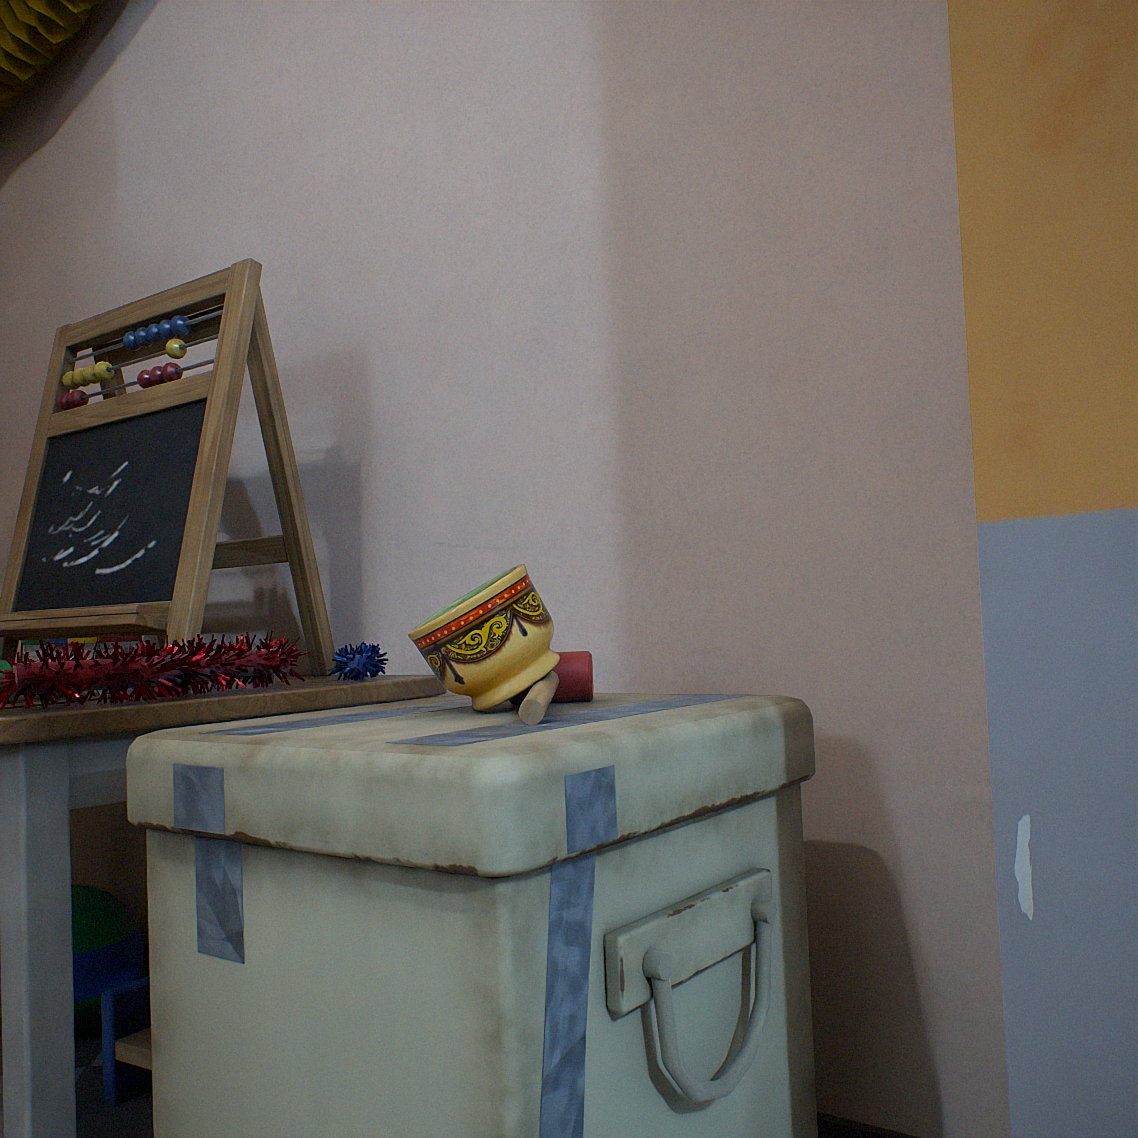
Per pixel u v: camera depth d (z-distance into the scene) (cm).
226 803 61.9
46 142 155.6
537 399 101.9
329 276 119.3
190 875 66.0
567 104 100.0
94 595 107.3
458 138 108.1
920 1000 80.0
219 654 88.5
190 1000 65.9
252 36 127.7
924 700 80.0
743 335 89.1
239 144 129.0
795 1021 73.8
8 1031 76.0
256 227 127.0
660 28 94.1
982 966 77.4
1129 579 51.1
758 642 88.1
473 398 106.6
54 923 76.6
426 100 110.8
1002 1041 76.5
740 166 89.4
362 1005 56.9
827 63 84.9
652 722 62.4
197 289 108.0
